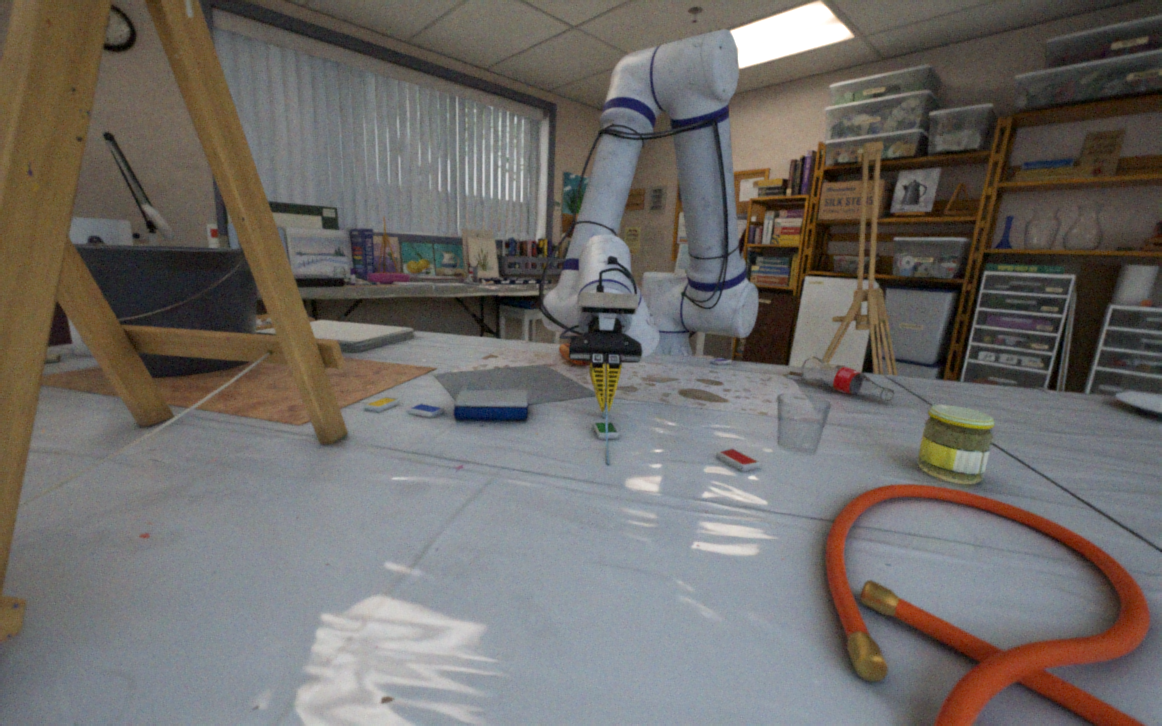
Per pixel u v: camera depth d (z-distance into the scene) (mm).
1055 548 440
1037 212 2623
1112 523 489
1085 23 2421
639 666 293
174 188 2482
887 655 310
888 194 3001
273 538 403
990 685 267
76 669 274
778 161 3629
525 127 3944
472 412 694
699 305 1279
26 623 305
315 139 2911
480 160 3724
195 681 270
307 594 340
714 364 1151
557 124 4095
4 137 261
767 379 1022
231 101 418
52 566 358
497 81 3636
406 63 3144
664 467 574
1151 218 2333
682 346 1423
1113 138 2381
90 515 423
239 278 898
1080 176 2298
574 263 1014
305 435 624
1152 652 322
